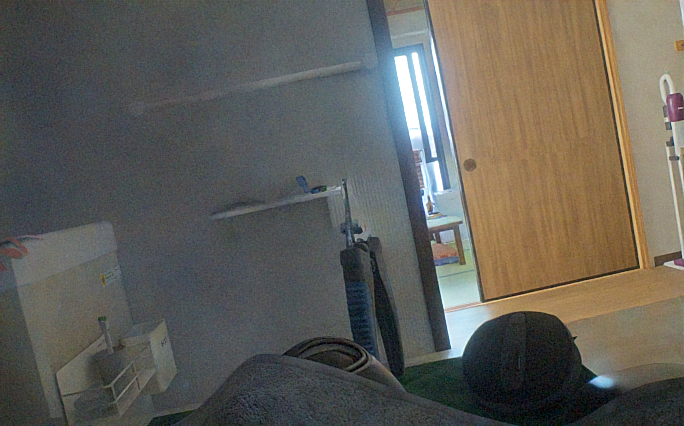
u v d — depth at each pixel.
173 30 1.572
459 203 5.843
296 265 1.635
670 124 3.268
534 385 0.320
